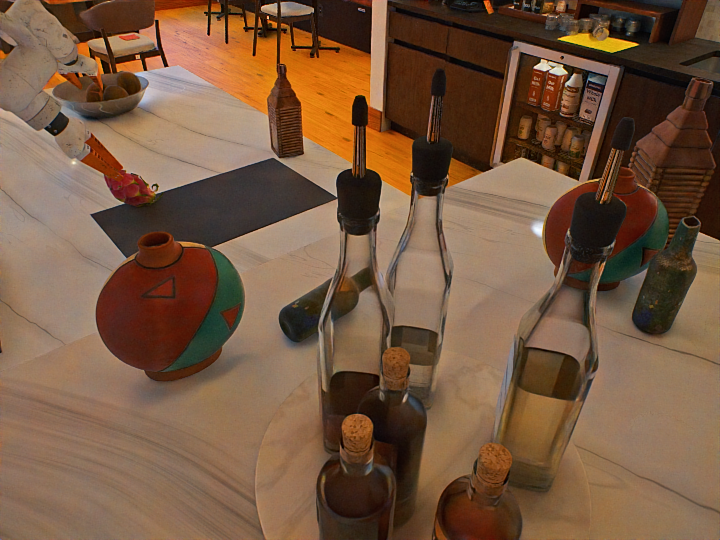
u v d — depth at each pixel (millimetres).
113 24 3753
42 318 995
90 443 528
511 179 997
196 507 478
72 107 1727
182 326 531
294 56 5456
